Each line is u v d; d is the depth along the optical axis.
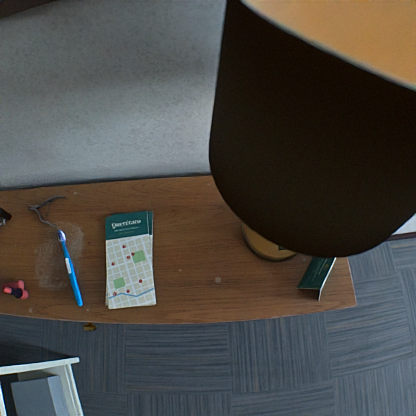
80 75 0.375
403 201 0.167
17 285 0.495
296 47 0.117
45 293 0.511
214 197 0.614
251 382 1.079
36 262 0.542
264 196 0.224
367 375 1.057
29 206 0.609
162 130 0.516
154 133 0.523
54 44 0.317
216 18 0.313
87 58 0.349
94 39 0.322
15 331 1.157
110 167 0.618
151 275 0.525
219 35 0.337
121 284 0.516
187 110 0.472
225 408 1.024
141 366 1.114
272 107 0.156
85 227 0.582
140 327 1.200
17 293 0.472
